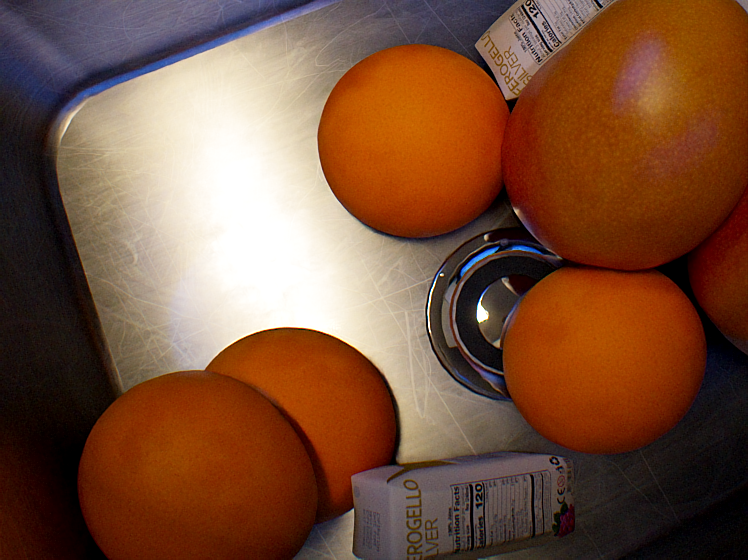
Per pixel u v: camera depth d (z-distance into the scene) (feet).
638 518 1.209
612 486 1.233
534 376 1.169
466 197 1.284
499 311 1.346
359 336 1.341
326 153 1.334
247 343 1.213
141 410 0.972
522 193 1.193
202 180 1.446
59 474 0.984
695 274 1.212
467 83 1.313
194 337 1.338
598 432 1.121
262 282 1.376
